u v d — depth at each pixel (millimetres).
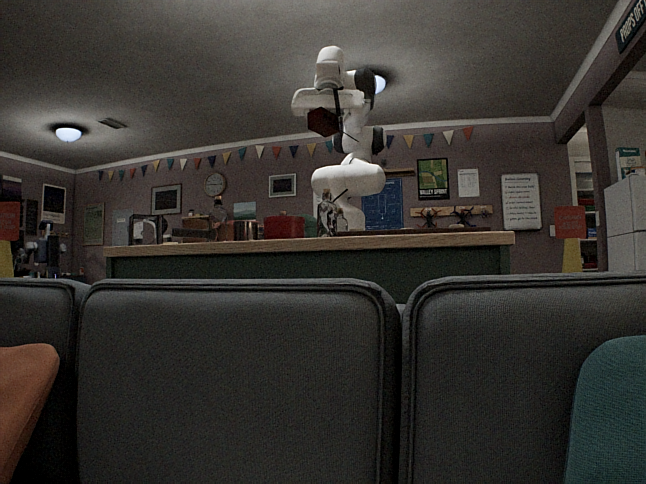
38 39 2286
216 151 5192
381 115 4301
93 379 579
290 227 858
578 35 2485
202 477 495
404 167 4568
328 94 1158
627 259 2528
